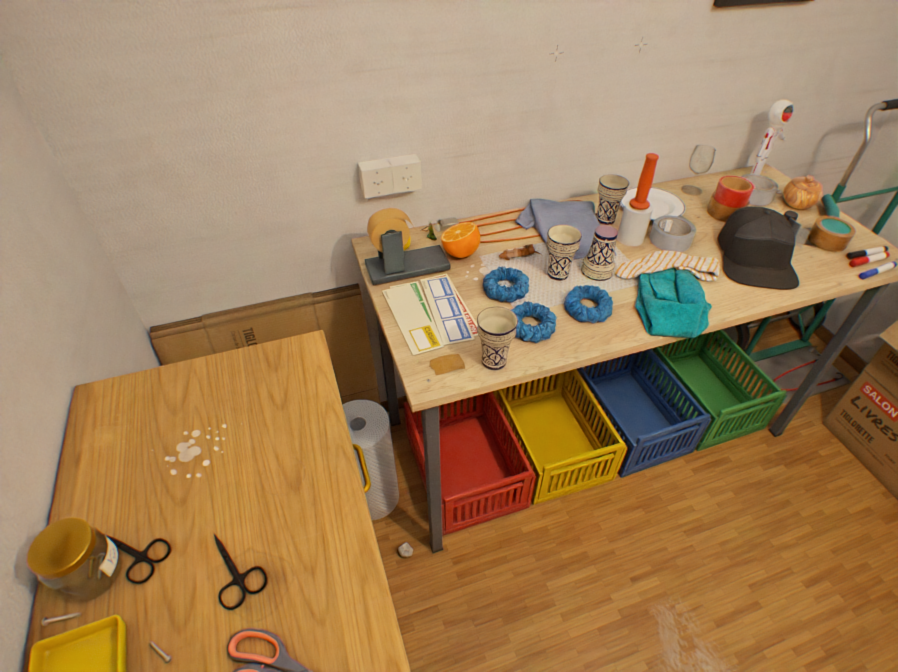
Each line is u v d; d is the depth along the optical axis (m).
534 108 1.387
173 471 0.815
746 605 1.535
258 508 0.774
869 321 2.083
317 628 0.662
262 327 1.513
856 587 1.568
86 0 0.947
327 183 1.341
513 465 1.782
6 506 0.688
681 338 1.222
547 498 1.752
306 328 1.560
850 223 1.532
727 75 1.512
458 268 1.369
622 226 1.427
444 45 1.209
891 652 1.443
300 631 0.659
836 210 1.504
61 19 0.953
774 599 1.546
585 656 1.443
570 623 1.502
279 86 1.153
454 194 1.485
